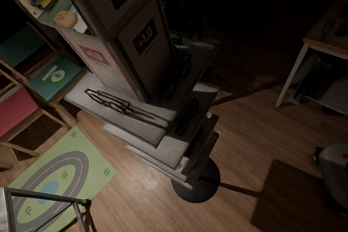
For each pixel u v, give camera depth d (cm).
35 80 193.6
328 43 107.9
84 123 214.3
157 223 151.6
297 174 149.0
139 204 161.2
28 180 193.1
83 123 214.6
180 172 75.6
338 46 105.7
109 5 26.8
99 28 26.9
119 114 46.1
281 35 219.6
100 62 39.1
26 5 31.3
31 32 182.0
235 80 202.3
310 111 170.8
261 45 218.3
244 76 202.5
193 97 67.8
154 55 41.8
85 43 35.2
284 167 153.1
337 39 107.9
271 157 158.6
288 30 221.1
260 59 209.1
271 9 243.3
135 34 34.7
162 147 61.0
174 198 158.1
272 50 211.8
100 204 167.6
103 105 48.5
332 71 154.6
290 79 143.9
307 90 147.9
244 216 142.5
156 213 155.3
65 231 162.6
